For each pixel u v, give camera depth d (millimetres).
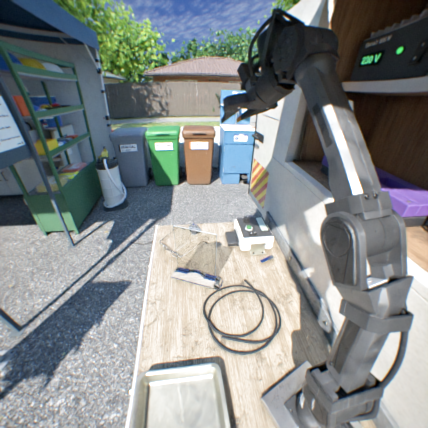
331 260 237
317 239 586
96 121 3045
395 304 198
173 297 621
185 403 390
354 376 243
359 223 204
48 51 2486
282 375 440
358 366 236
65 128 2775
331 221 231
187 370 419
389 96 665
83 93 2801
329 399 258
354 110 705
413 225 420
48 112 1701
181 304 602
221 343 506
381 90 508
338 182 235
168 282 669
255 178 1724
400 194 428
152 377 412
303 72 255
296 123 699
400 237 216
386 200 215
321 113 241
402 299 199
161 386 414
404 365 322
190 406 386
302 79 261
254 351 482
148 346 490
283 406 378
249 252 802
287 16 295
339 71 627
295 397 387
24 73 1453
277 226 866
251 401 397
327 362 286
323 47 239
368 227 205
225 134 3000
